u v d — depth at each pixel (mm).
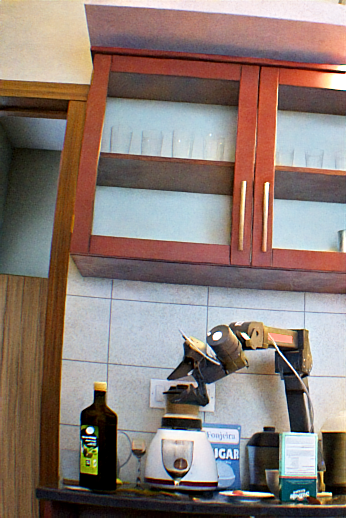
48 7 2526
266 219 2079
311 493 1776
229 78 2229
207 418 2203
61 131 5322
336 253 2127
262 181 2149
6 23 2474
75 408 2127
